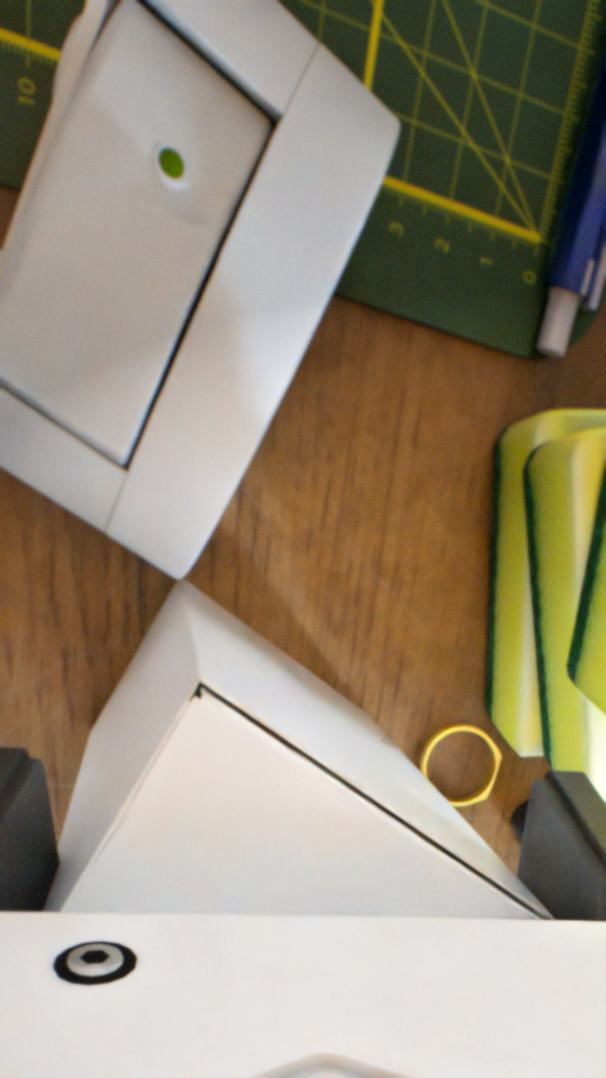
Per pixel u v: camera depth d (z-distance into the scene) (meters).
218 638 0.148
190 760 0.102
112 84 0.116
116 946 0.063
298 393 0.200
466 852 0.123
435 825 0.126
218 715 0.100
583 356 0.210
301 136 0.124
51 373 0.129
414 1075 0.055
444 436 0.211
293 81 0.124
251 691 0.117
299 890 0.112
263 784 0.105
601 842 0.115
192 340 0.128
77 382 0.129
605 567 0.164
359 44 0.173
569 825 0.122
